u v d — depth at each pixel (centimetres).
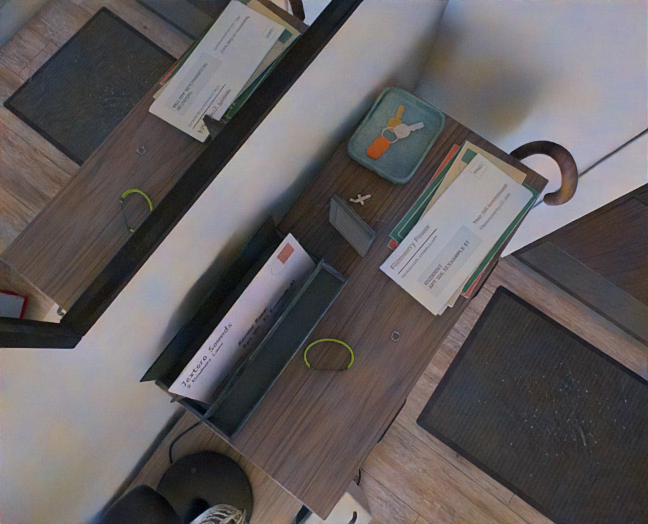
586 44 73.5
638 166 85.3
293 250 60.3
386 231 68.8
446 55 95.0
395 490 140.0
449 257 66.5
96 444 65.1
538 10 73.8
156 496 72.4
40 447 48.4
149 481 97.7
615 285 128.6
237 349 60.7
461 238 67.1
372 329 65.6
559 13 72.0
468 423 143.5
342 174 70.7
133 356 55.7
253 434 62.6
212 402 61.8
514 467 140.8
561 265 138.1
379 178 70.6
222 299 64.1
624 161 86.4
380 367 64.5
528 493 139.2
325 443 62.3
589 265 128.4
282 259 59.3
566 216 112.5
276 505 96.7
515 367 147.2
